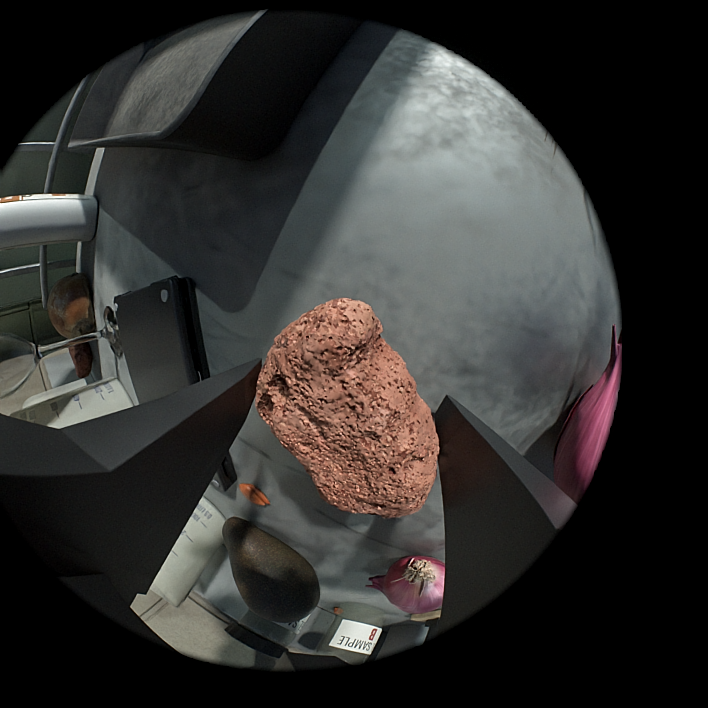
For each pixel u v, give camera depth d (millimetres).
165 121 94
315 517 121
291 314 92
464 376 64
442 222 56
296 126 67
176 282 104
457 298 60
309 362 51
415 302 68
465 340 62
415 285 66
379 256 69
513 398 55
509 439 57
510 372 55
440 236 58
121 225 150
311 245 80
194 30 56
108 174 153
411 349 72
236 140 55
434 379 70
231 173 87
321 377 51
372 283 73
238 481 151
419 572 69
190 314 116
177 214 111
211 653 101
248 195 86
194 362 125
